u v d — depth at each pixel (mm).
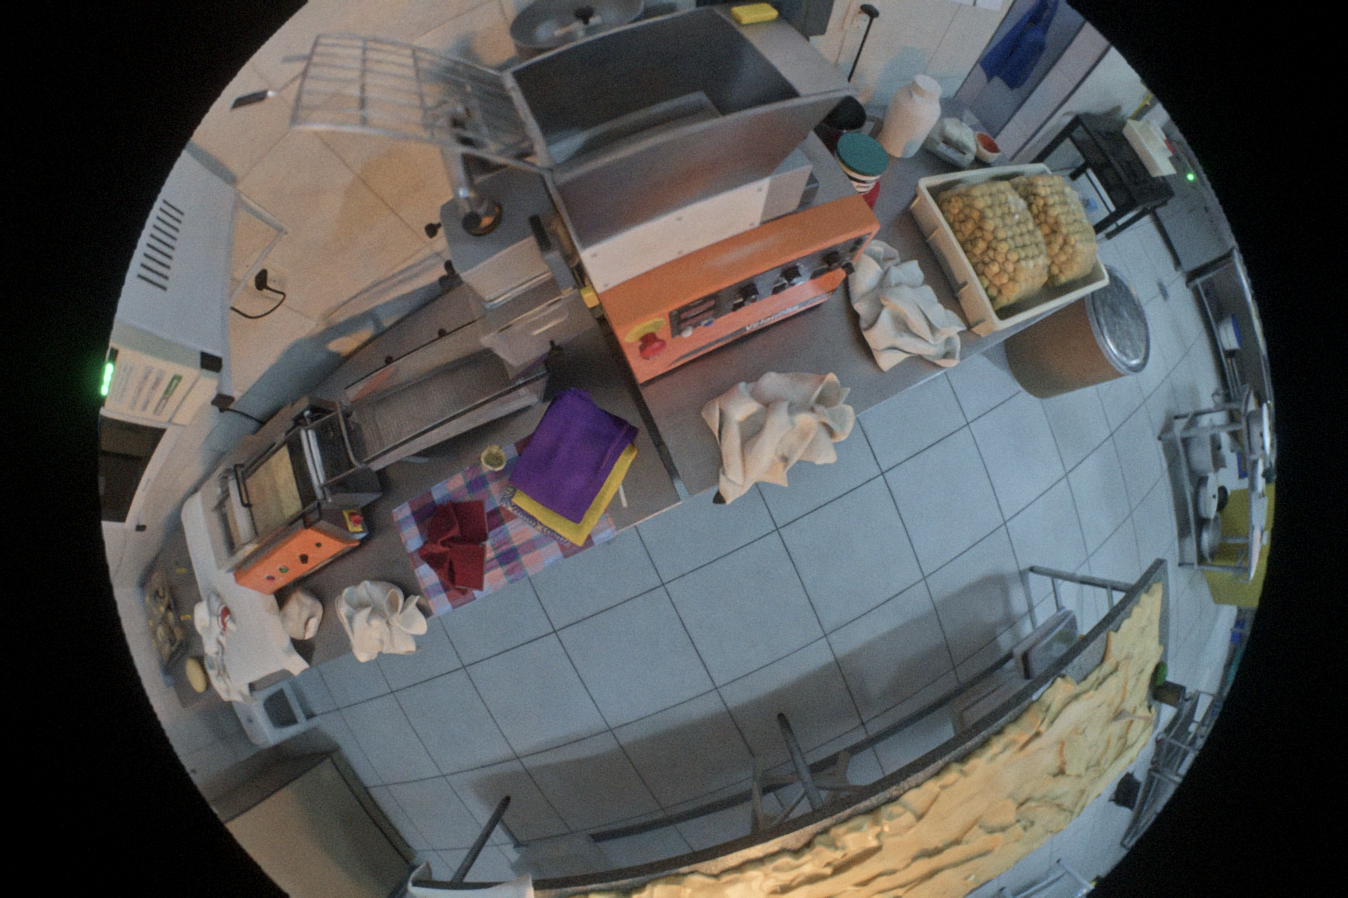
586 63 414
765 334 984
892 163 1013
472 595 1052
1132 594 983
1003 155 1020
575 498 1034
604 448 1037
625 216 486
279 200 509
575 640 1792
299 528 837
